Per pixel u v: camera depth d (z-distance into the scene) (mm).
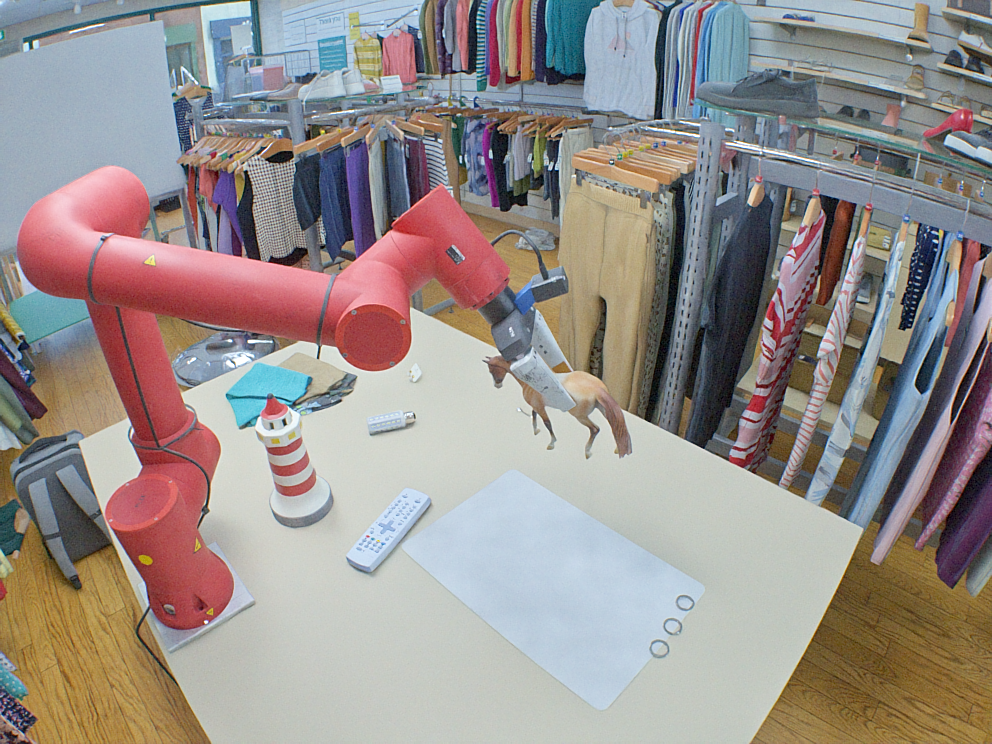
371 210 2304
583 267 1538
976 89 1911
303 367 1332
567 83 3723
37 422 2345
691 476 1039
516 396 1282
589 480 1041
